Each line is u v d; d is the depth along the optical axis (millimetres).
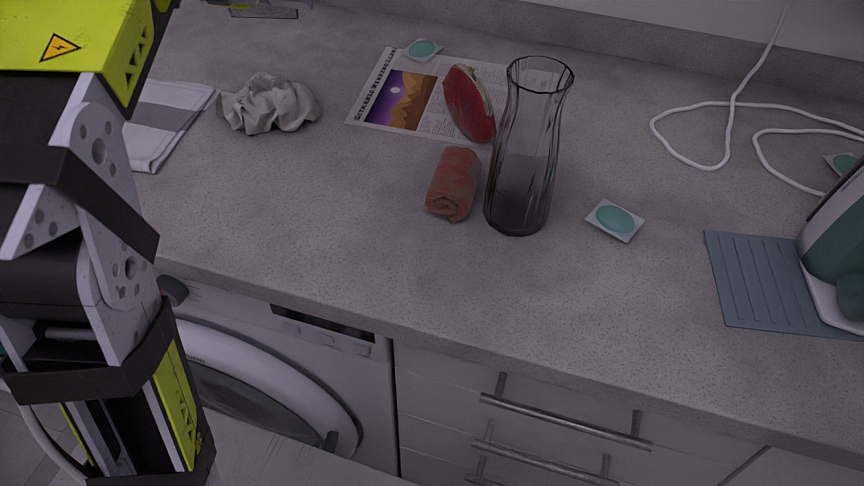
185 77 905
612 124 848
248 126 791
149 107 848
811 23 853
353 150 800
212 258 673
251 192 744
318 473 607
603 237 706
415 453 1004
